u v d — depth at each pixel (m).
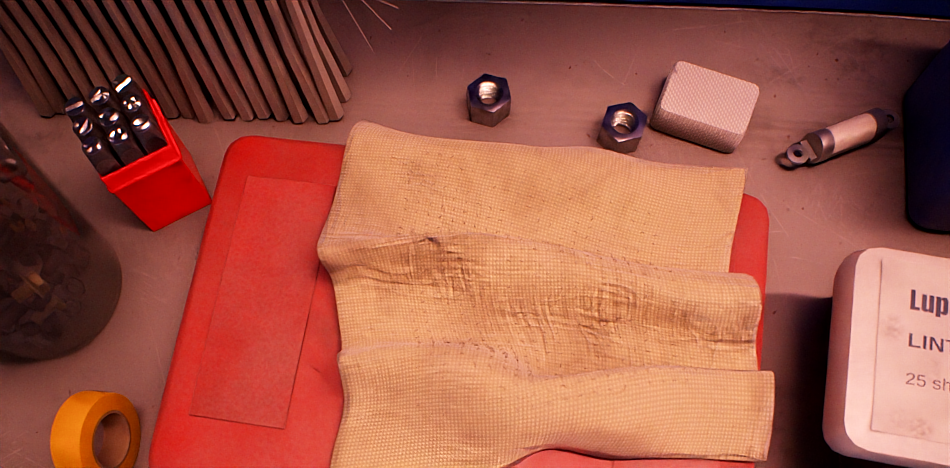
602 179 0.336
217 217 0.352
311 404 0.329
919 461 0.295
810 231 0.399
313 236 0.346
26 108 0.442
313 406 0.328
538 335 0.326
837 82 0.418
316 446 0.324
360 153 0.348
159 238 0.417
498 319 0.327
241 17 0.353
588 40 0.432
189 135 0.431
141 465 0.388
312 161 0.356
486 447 0.304
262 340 0.335
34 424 0.396
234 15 0.349
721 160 0.411
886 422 0.292
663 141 0.415
